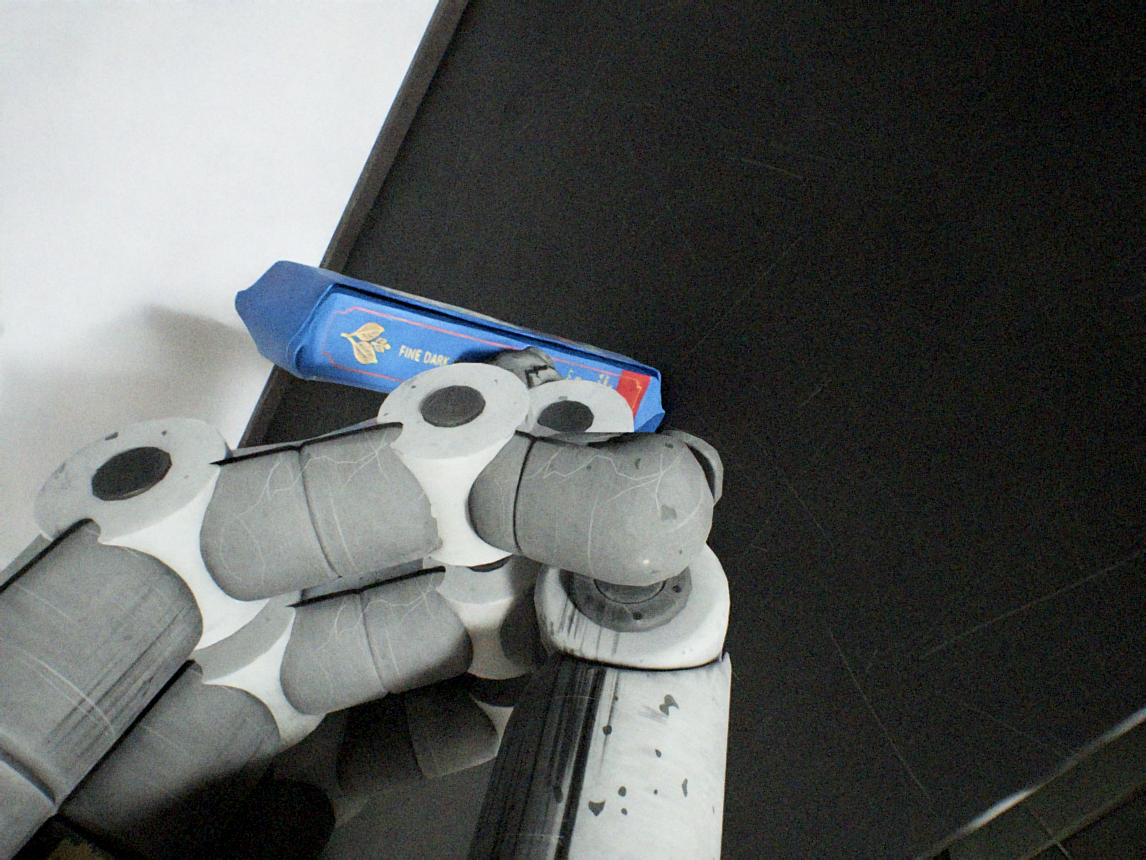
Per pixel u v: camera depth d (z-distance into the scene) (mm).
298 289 157
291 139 341
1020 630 151
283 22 307
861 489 178
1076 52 155
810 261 195
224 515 93
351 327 157
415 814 296
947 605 162
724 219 216
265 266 378
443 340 170
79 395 379
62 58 281
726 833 195
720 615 105
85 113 297
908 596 168
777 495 194
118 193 323
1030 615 150
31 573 82
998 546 156
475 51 322
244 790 108
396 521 97
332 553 97
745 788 192
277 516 93
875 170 184
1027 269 157
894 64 184
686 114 231
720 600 106
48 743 77
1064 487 149
